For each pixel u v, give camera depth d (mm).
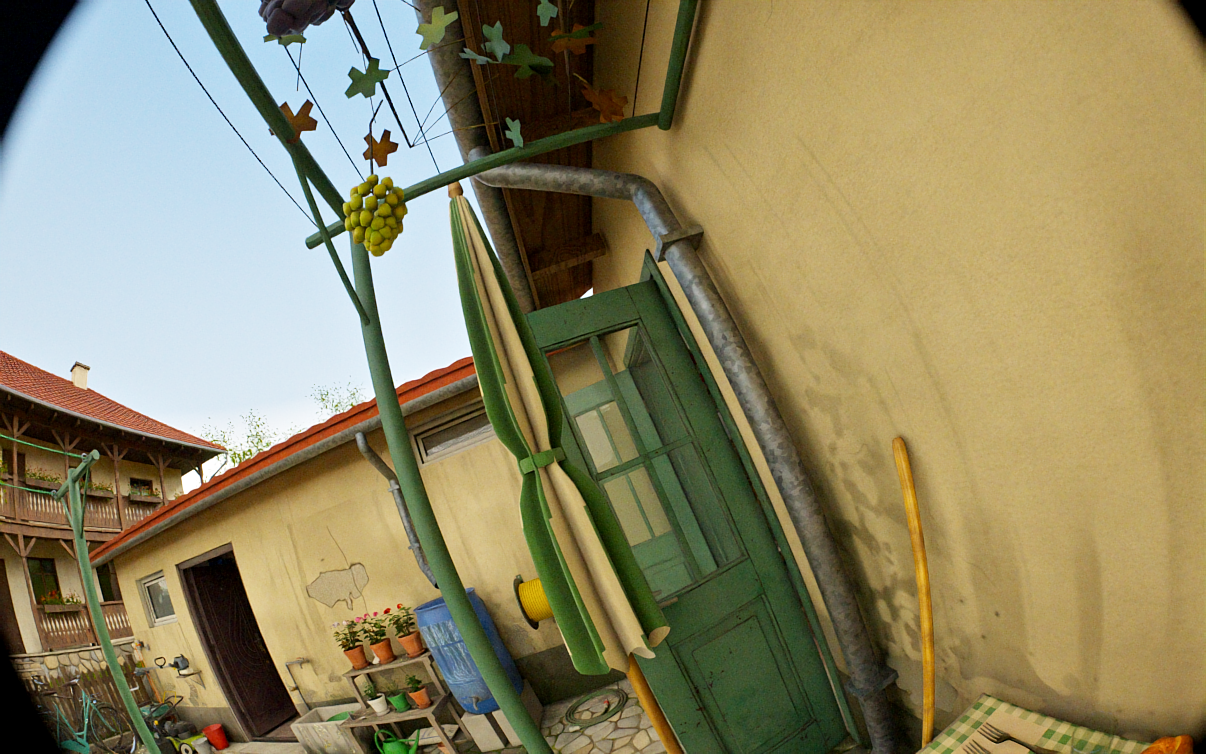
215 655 2239
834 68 416
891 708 822
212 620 2435
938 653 605
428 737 2126
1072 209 217
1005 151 263
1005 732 301
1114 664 187
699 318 1005
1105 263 201
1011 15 157
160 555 2296
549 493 864
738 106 653
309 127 487
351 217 433
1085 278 231
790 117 551
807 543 877
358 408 2540
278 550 2578
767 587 1275
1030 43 160
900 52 311
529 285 2029
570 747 1844
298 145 489
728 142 742
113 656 329
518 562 2785
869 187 481
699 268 1003
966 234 365
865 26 328
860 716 1035
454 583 610
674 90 764
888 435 646
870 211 501
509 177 1054
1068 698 255
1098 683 205
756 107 611
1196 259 91
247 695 2306
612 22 887
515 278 1892
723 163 797
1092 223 200
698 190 951
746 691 1146
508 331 952
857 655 797
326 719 2176
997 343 376
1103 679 198
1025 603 379
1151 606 152
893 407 613
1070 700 249
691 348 1433
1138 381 191
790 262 742
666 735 792
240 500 2628
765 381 1036
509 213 1405
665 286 1436
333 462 2824
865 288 580
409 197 793
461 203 1064
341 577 2603
